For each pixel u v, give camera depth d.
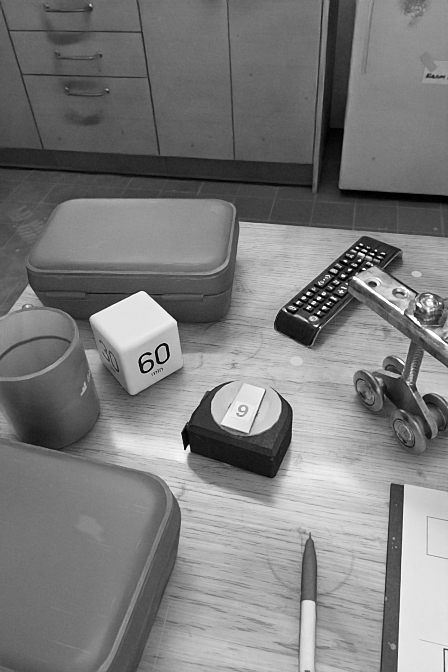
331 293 0.577
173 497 0.373
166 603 0.385
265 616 0.376
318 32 1.782
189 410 0.503
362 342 0.551
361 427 0.480
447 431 0.453
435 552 0.397
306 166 2.179
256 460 0.436
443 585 0.381
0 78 2.127
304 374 0.526
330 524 0.419
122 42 1.936
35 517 0.355
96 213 0.605
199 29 1.853
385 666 0.349
